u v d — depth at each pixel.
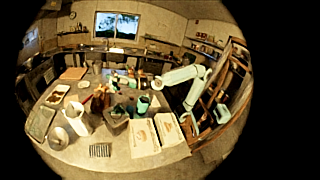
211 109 1.343
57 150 0.189
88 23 1.873
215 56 1.179
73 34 1.952
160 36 2.209
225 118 0.242
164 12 1.894
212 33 1.239
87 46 2.260
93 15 1.761
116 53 1.935
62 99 0.513
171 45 2.539
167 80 0.373
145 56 2.058
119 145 0.358
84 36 2.074
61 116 0.398
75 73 0.823
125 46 2.453
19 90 0.562
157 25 2.137
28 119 0.222
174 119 0.433
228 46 0.376
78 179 0.379
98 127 0.422
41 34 1.042
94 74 0.905
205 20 1.324
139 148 0.281
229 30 0.702
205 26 1.396
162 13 1.915
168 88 2.364
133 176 0.635
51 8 0.577
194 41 1.931
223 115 0.251
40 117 0.309
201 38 1.509
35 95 0.875
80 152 0.269
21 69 0.598
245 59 0.417
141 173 0.681
